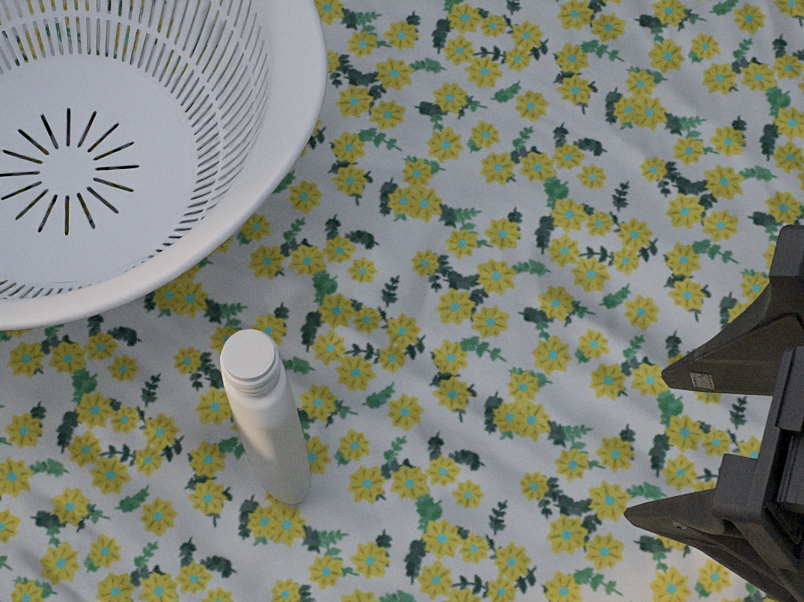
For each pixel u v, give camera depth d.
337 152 0.934
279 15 0.832
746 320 0.651
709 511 0.614
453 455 0.868
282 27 0.829
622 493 0.860
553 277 0.904
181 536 0.855
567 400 0.878
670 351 0.888
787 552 0.590
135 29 0.930
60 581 0.848
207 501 0.862
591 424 0.873
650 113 0.940
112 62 0.941
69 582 0.847
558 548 0.850
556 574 0.845
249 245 0.914
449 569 0.847
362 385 0.883
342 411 0.878
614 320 0.895
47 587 0.846
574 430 0.872
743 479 0.572
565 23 0.962
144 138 0.924
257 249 0.913
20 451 0.873
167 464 0.869
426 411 0.878
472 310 0.898
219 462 0.869
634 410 0.876
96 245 0.901
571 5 0.966
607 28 0.960
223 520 0.858
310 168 0.931
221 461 0.869
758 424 0.872
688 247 0.909
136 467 0.869
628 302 0.898
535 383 0.882
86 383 0.886
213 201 0.882
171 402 0.882
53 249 0.901
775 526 0.583
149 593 0.845
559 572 0.845
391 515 0.857
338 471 0.866
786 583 0.618
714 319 0.894
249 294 0.903
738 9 0.964
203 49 0.911
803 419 0.574
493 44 0.958
